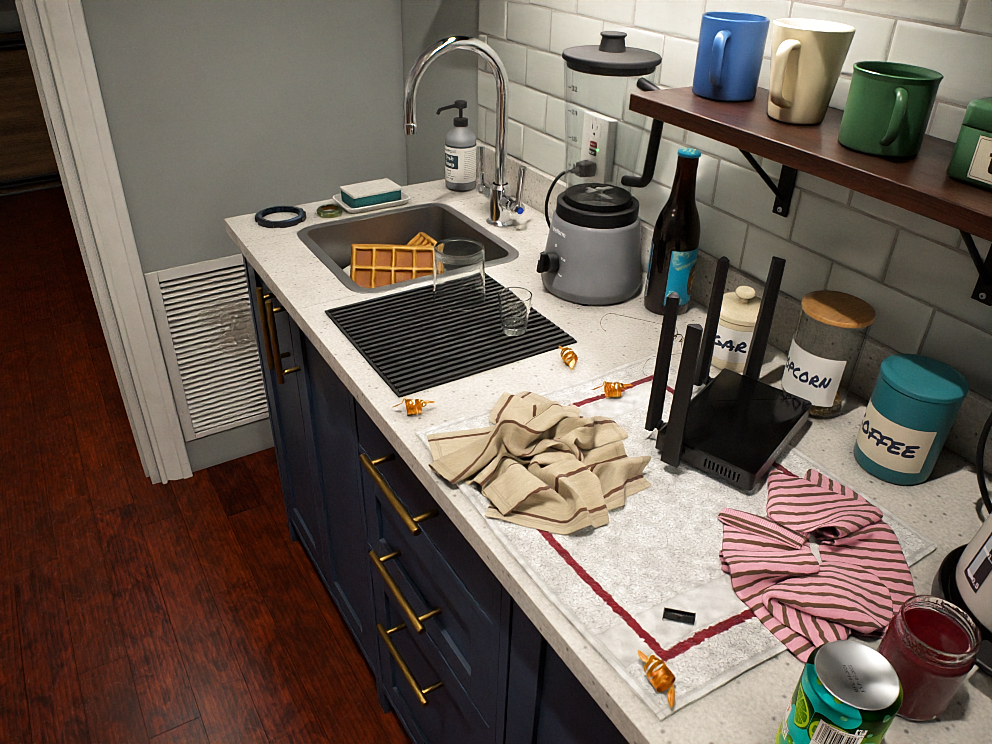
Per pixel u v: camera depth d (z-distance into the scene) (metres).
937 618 0.609
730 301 1.043
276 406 1.695
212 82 1.738
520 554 0.757
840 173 0.741
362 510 1.268
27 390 2.548
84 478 2.178
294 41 1.791
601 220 1.151
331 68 1.869
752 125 0.848
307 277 1.286
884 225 0.927
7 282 3.240
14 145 4.093
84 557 1.920
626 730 0.621
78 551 1.937
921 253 0.894
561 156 1.467
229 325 2.061
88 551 1.938
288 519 1.950
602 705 0.647
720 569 0.744
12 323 2.937
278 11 1.739
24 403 2.484
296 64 1.819
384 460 1.035
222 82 1.750
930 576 0.743
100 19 1.558
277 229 1.462
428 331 1.122
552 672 0.804
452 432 0.922
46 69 1.549
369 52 1.899
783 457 0.895
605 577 0.734
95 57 1.587
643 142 1.260
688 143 1.173
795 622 0.684
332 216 1.514
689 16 1.100
